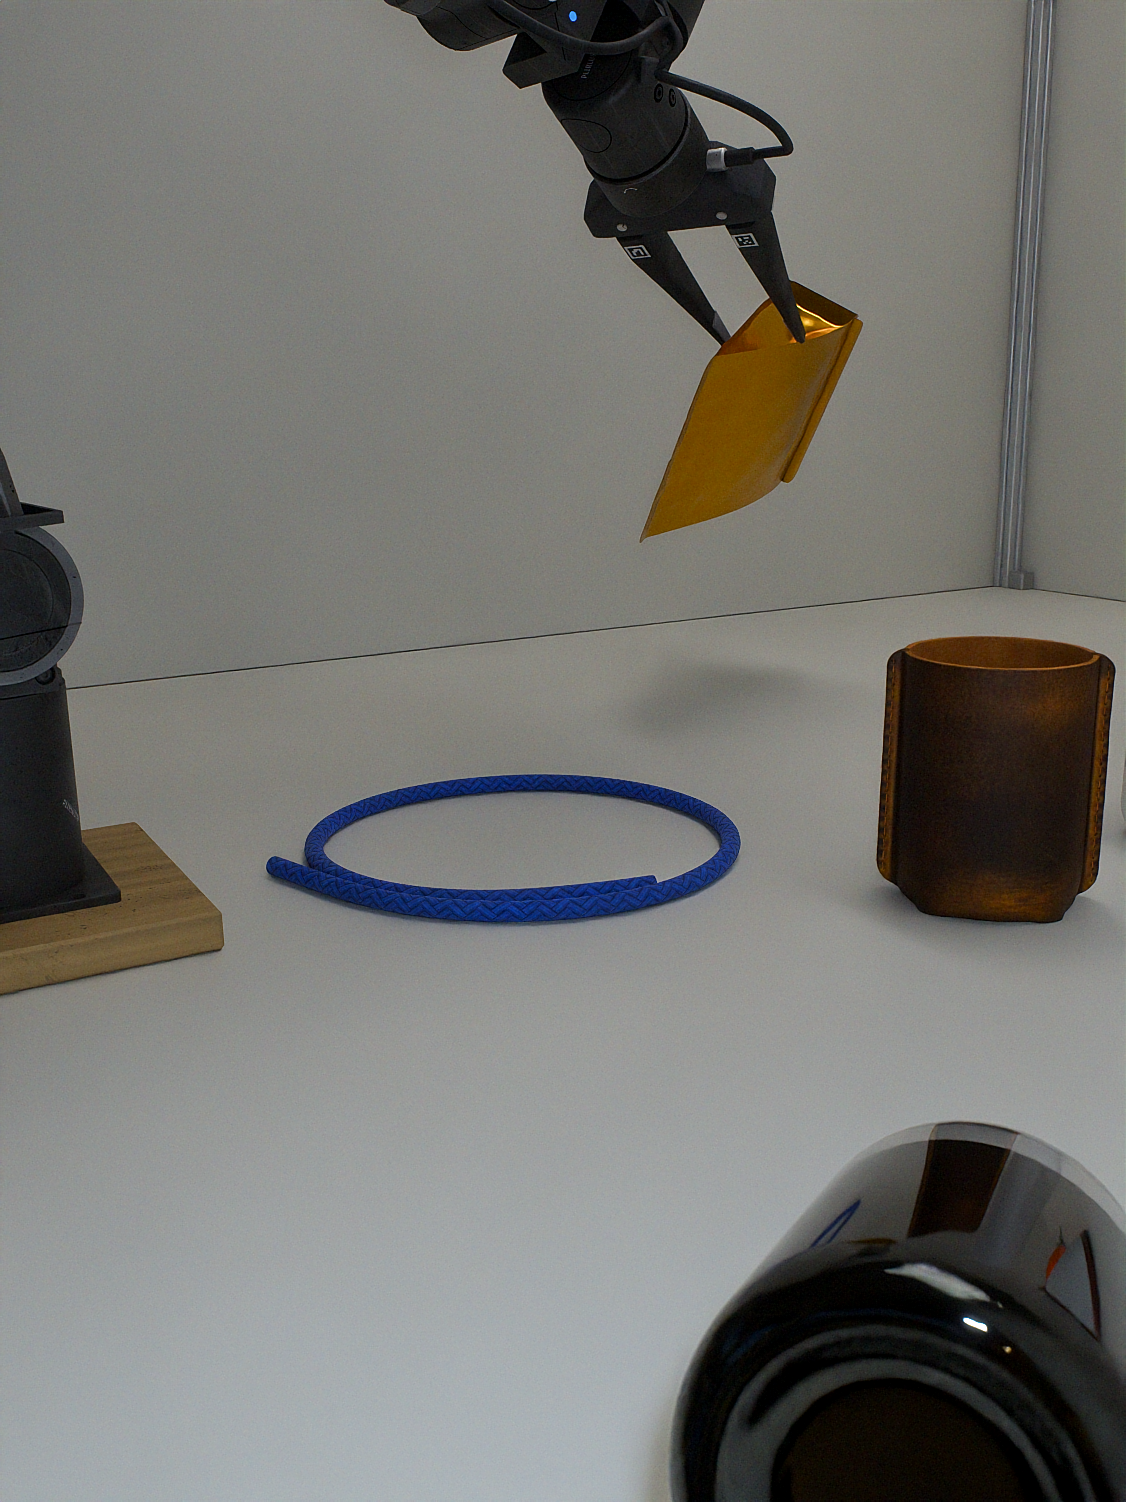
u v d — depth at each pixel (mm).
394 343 1121
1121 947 532
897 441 1401
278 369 1079
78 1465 281
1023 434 1460
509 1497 271
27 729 529
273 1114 419
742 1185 377
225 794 762
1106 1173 379
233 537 1089
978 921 561
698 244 1240
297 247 1067
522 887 609
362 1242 355
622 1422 291
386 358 1120
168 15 987
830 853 647
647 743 857
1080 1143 395
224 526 1084
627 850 656
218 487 1075
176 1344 317
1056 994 492
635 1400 297
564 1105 421
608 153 680
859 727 888
